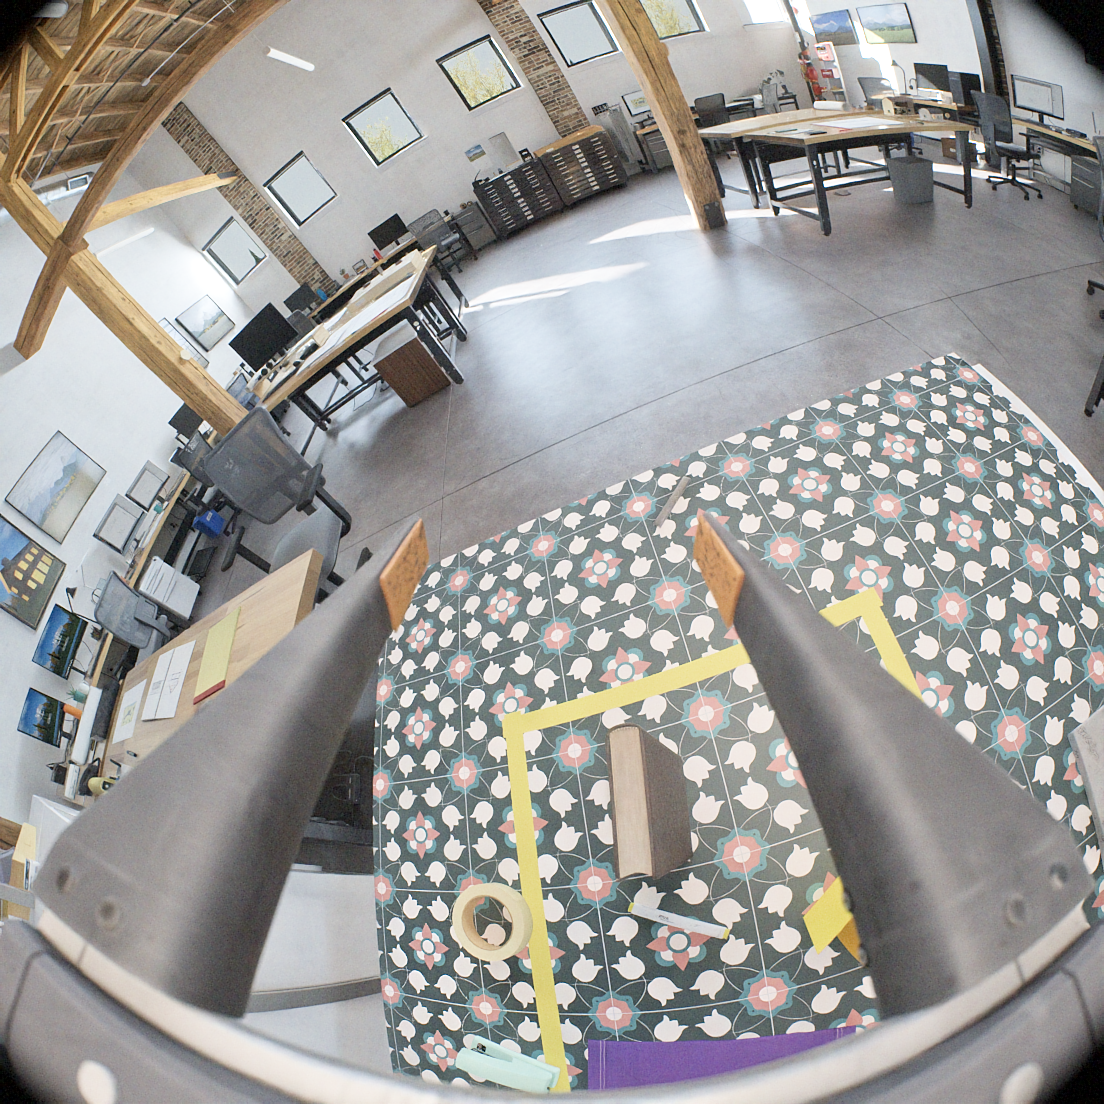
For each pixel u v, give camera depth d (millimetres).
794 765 411
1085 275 881
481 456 2316
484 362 3008
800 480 597
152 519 3770
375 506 2581
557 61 3698
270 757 54
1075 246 960
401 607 111
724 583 106
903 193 1928
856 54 2253
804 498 579
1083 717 224
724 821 415
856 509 528
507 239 5401
